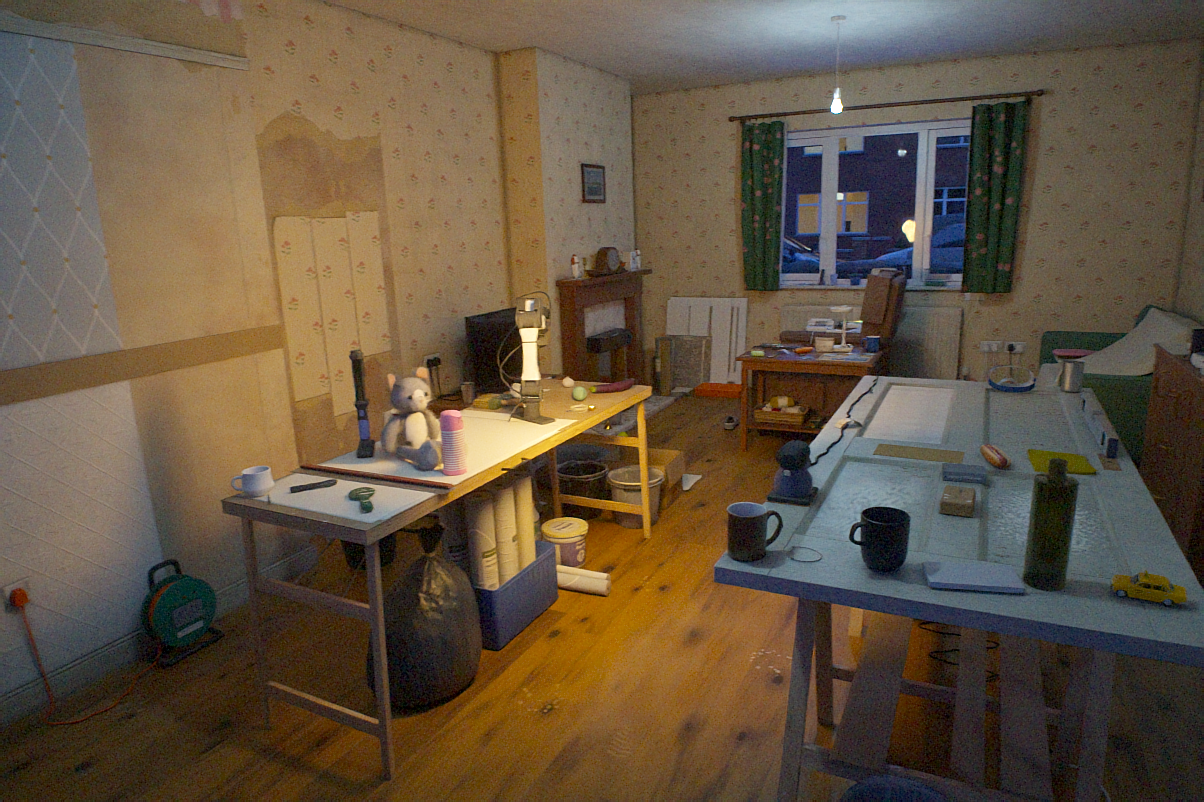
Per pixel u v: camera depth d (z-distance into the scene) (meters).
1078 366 2.649
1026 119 5.278
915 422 2.413
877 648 2.098
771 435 5.177
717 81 6.075
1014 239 5.395
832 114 5.873
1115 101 5.007
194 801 1.952
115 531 2.568
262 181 3.334
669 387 6.371
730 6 3.942
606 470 3.808
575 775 2.021
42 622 2.366
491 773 2.039
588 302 5.276
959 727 1.749
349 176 3.790
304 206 3.555
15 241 2.217
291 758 2.117
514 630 2.714
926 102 5.453
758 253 6.231
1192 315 4.680
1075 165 5.205
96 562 2.515
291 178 3.474
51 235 2.308
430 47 4.242
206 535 2.892
